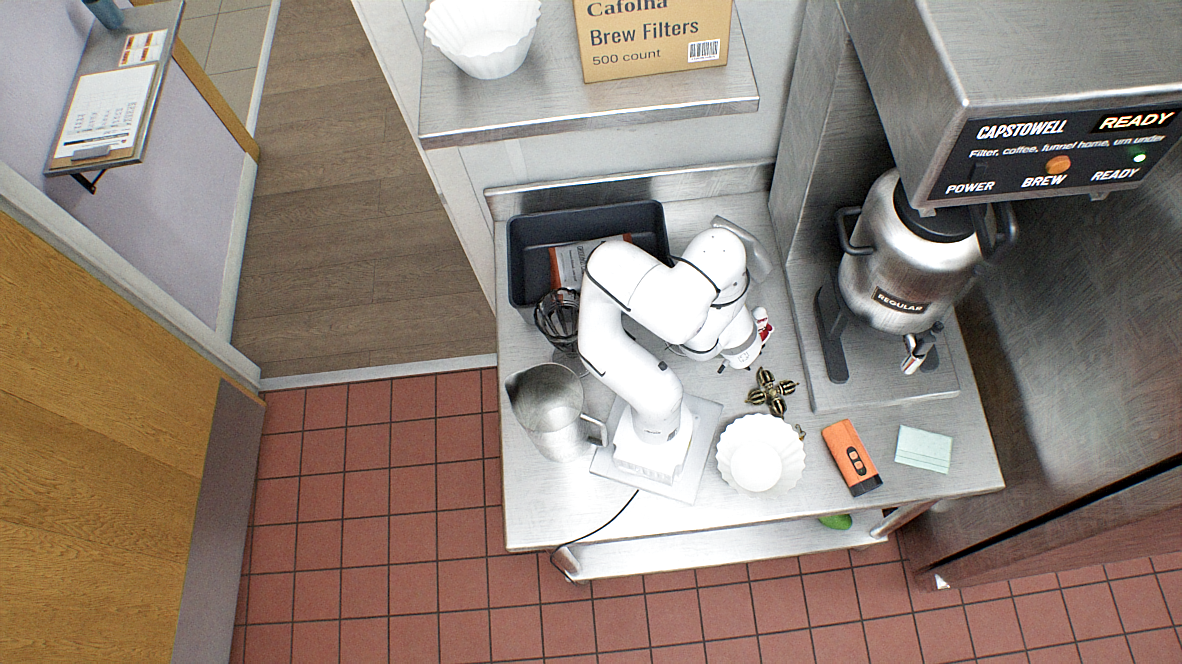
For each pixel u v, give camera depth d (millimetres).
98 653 1545
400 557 2173
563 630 2064
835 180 1199
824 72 1027
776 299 1452
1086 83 636
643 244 1517
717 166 1473
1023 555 1312
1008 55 654
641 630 2053
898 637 2001
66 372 1513
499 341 1445
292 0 3266
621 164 1491
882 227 1031
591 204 1541
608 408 1375
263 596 2138
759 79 1305
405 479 2276
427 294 2552
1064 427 1139
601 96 933
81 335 1563
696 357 1130
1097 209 995
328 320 2530
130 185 2037
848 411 1347
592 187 1488
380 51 1149
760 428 1305
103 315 1636
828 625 2029
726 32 893
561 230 1493
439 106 942
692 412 1345
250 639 2085
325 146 2867
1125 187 777
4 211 1418
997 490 1285
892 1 751
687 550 1930
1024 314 1232
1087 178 751
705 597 2083
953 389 1323
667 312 906
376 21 1093
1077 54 651
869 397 1327
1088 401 1066
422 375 2423
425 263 2606
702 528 1276
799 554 1916
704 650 2020
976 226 903
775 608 2058
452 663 2037
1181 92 637
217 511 2058
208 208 2463
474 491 2250
